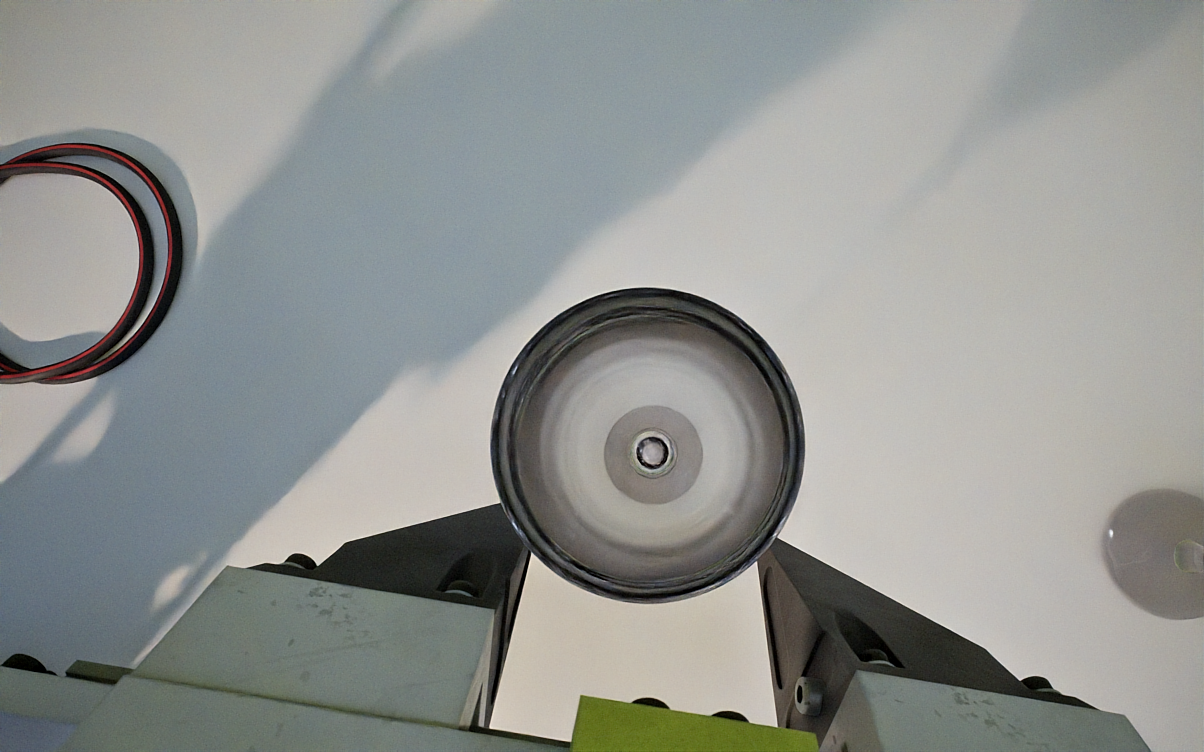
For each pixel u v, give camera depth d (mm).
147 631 324
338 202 349
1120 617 290
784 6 344
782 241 327
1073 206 318
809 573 140
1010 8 334
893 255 321
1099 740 93
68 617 328
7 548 336
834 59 338
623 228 334
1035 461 303
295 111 358
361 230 345
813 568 144
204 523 330
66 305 353
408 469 325
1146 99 322
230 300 346
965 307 315
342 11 365
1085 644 290
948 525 302
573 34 352
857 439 310
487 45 355
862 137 331
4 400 348
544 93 348
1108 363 306
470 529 133
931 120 329
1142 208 315
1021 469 303
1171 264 310
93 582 330
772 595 147
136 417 341
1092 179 319
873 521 304
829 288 321
